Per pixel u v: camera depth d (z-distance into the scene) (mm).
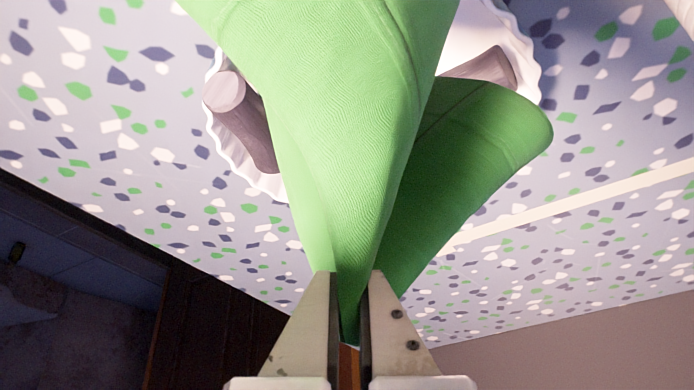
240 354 1675
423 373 91
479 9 367
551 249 683
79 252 2083
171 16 373
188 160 509
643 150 516
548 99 453
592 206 599
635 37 400
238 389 85
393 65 111
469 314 865
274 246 656
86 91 430
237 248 657
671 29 395
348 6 109
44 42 389
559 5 375
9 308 2147
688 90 449
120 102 442
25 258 2112
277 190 499
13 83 421
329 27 108
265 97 116
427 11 125
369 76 108
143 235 624
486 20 375
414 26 118
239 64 117
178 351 1878
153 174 526
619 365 810
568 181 557
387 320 103
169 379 1818
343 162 105
